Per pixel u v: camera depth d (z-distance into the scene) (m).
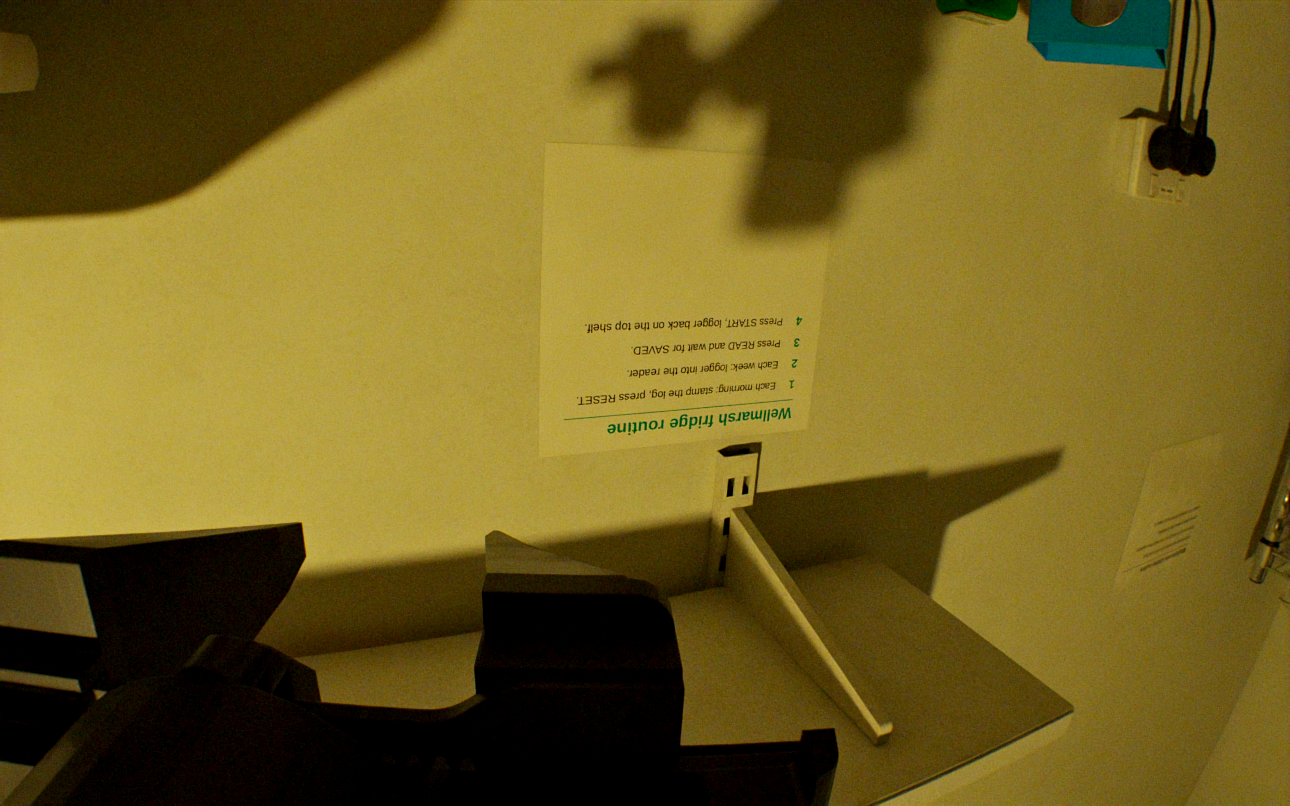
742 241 0.492
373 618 0.473
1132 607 0.909
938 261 0.568
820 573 0.584
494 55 0.395
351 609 0.465
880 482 0.616
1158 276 0.702
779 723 0.417
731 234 0.487
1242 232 0.756
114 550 0.111
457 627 0.500
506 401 0.464
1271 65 0.694
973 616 0.741
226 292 0.378
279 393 0.407
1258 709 1.273
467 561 0.488
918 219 0.547
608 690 0.096
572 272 0.454
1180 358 0.768
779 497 0.576
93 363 0.358
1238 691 1.296
